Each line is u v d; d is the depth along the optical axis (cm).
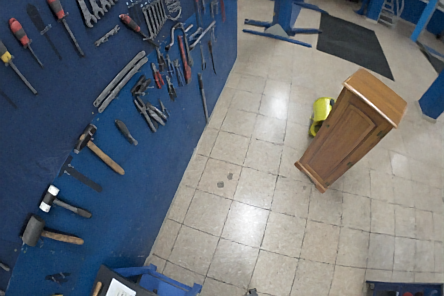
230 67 279.3
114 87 77.7
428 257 115.0
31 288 42.5
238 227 171.0
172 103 135.9
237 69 298.9
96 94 68.8
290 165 201.3
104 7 54.6
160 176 145.6
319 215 168.4
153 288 129.7
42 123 47.9
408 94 254.4
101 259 91.3
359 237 149.2
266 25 377.8
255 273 146.2
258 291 136.9
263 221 172.0
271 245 158.8
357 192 175.2
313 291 129.6
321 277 135.6
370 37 378.9
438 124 211.2
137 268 123.6
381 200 165.2
